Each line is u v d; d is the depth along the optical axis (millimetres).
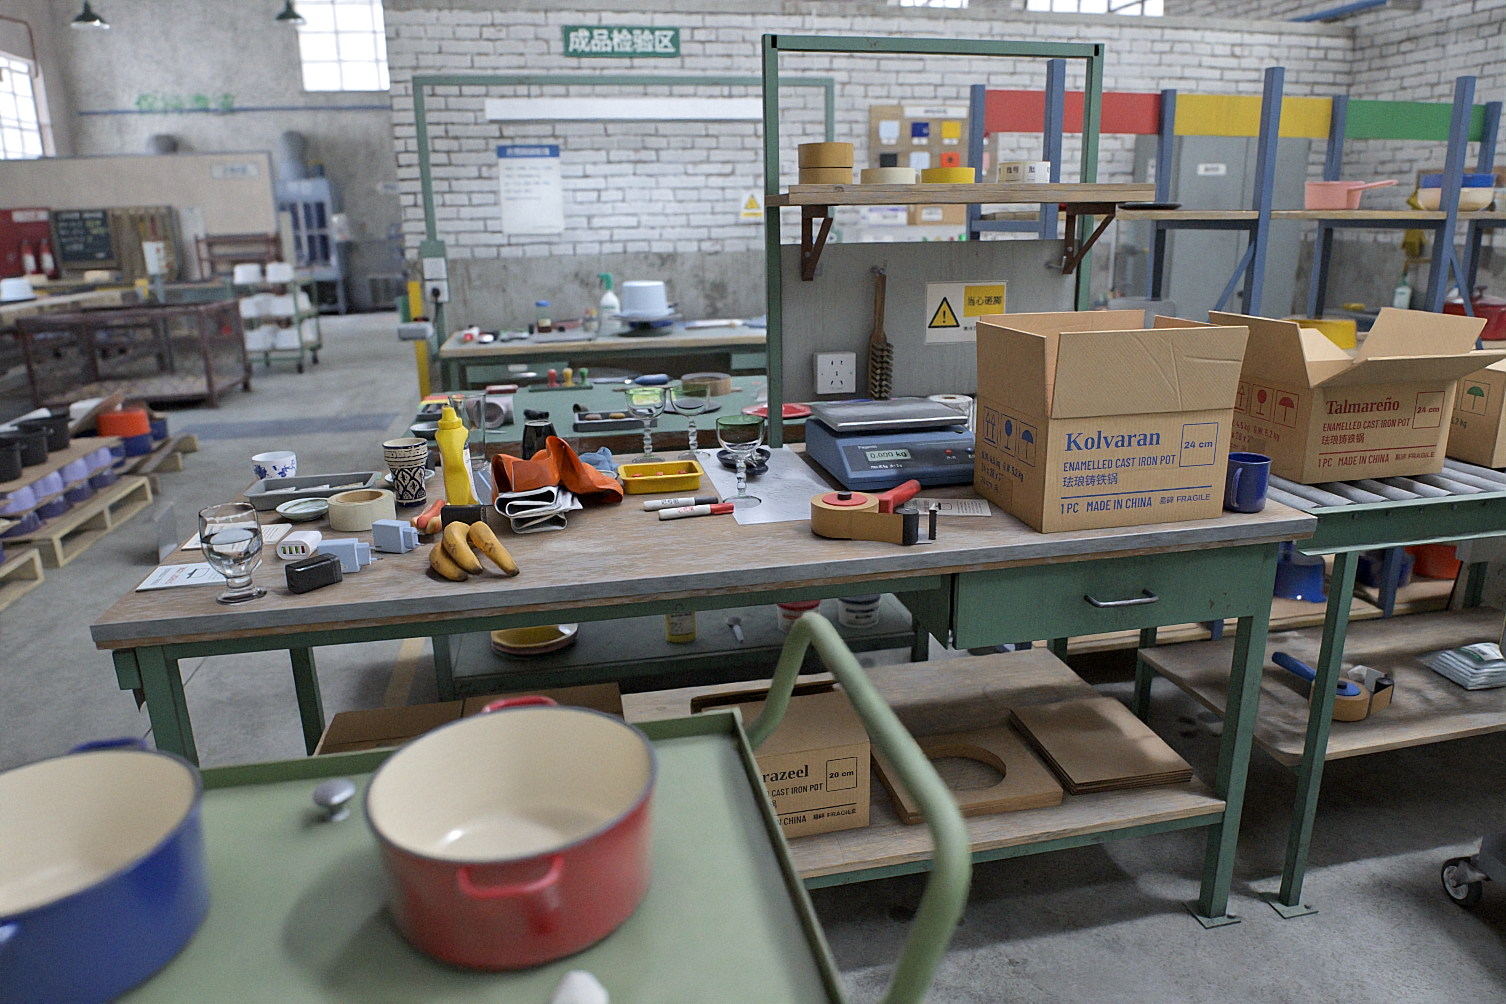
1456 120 2601
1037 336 1530
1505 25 4517
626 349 4322
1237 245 5123
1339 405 1827
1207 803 1832
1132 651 3121
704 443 2449
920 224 4890
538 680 2561
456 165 4649
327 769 1007
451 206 4694
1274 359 1878
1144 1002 1714
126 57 14937
